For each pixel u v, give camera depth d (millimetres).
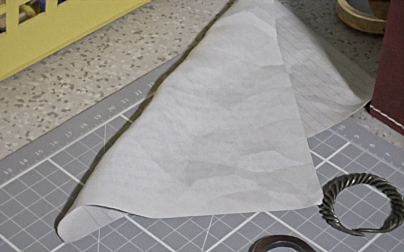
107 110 545
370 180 506
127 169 499
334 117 546
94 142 525
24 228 477
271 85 565
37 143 523
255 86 564
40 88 561
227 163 515
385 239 481
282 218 489
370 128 546
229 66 572
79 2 569
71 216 483
